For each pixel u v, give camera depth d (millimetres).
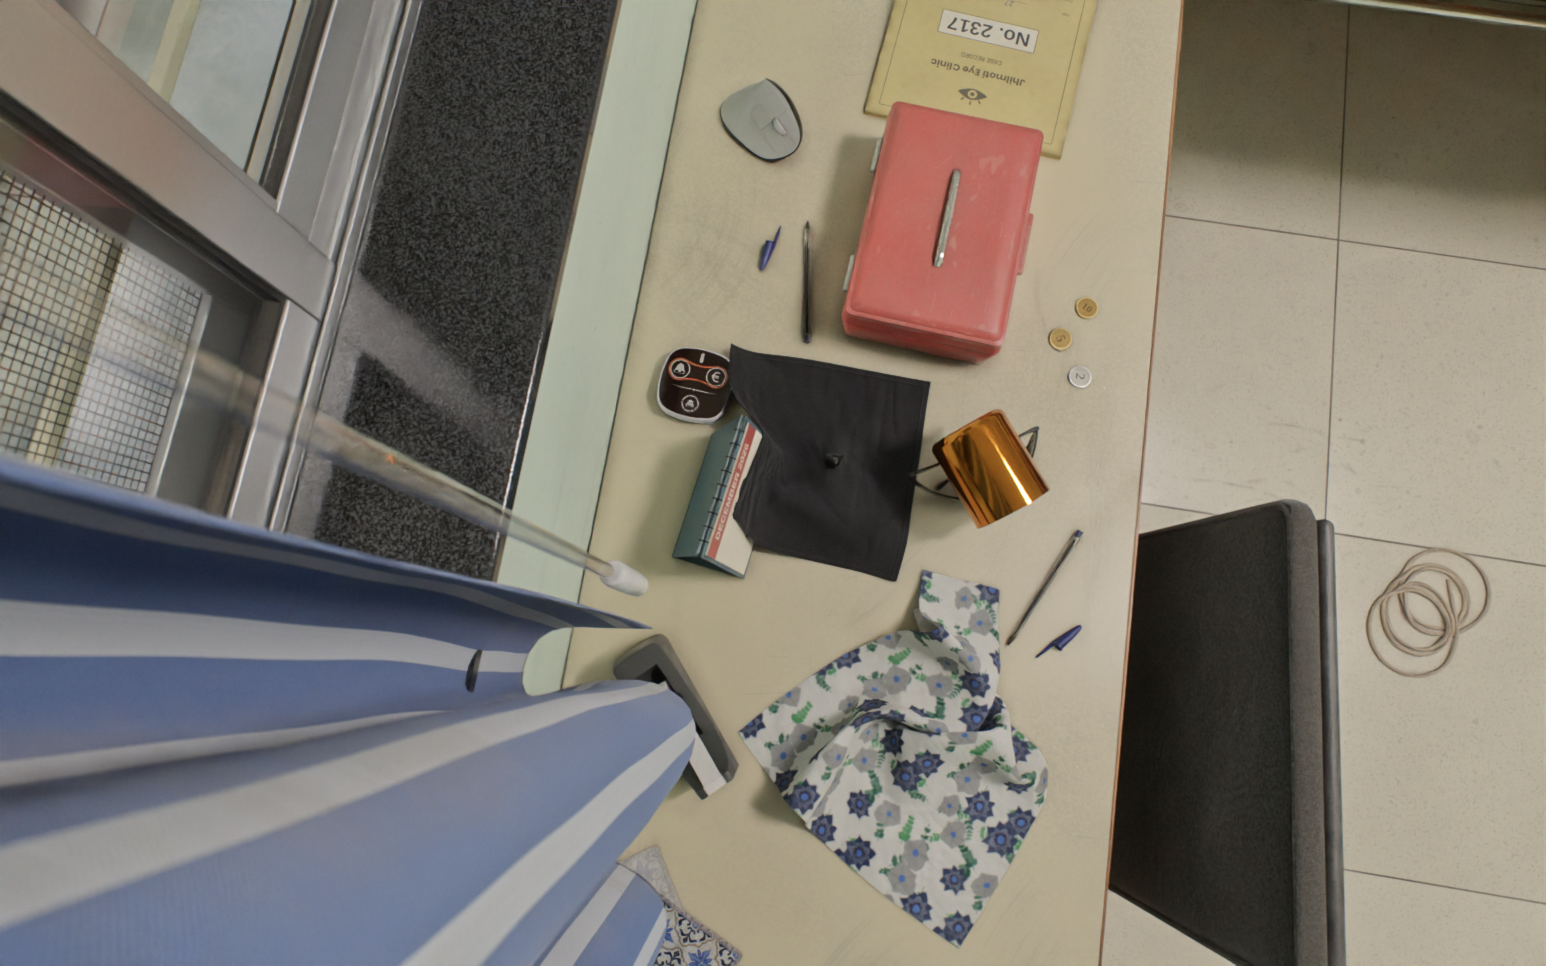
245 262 522
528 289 625
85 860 116
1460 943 1569
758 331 995
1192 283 1801
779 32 1063
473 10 667
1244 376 1764
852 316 921
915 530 951
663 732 543
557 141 646
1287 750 786
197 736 291
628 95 831
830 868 890
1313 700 783
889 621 934
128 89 419
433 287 626
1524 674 1652
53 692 247
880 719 903
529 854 239
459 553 591
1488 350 1768
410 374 615
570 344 768
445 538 593
